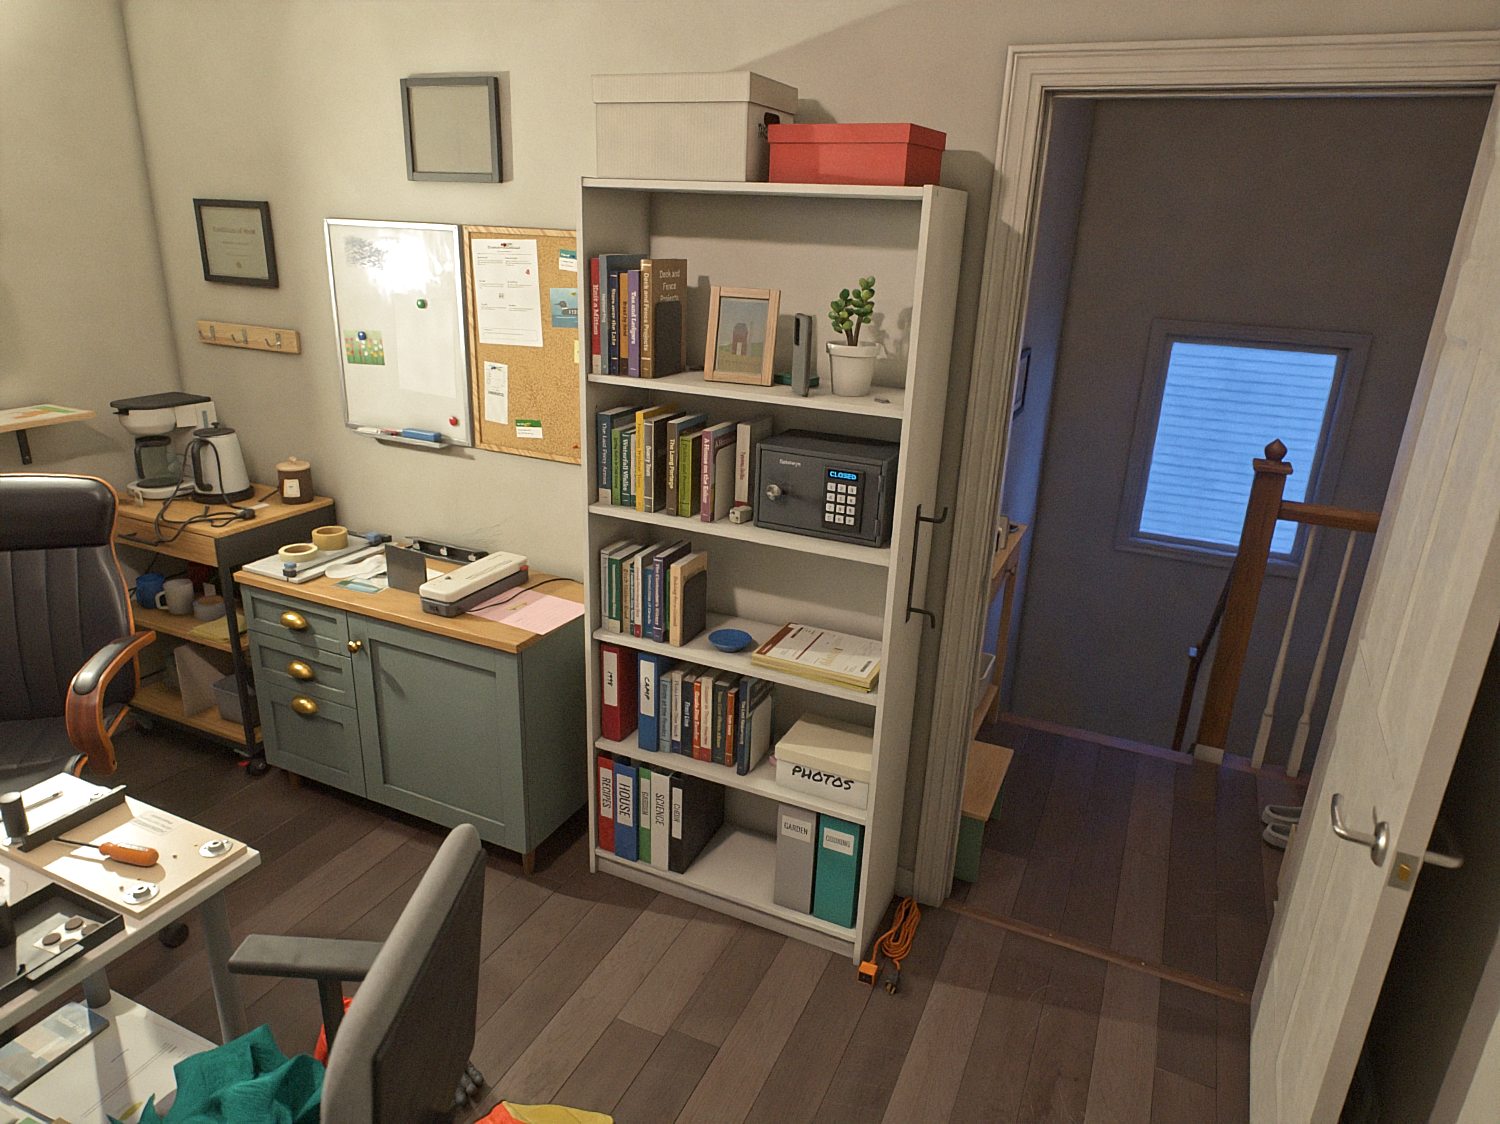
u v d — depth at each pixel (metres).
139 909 1.470
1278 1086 1.799
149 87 2.962
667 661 2.487
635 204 2.299
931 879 2.594
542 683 2.510
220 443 2.991
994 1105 2.031
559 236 2.495
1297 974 1.815
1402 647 1.515
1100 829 2.992
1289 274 5.002
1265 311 5.095
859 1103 2.023
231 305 3.086
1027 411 4.815
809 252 2.224
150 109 2.987
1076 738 3.526
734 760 2.475
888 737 2.256
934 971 2.391
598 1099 2.006
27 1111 1.685
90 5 2.838
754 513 2.213
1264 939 2.549
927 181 1.926
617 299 2.170
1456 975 1.491
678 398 2.479
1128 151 5.145
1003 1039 2.198
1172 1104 2.052
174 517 2.879
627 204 2.268
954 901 2.637
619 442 2.292
